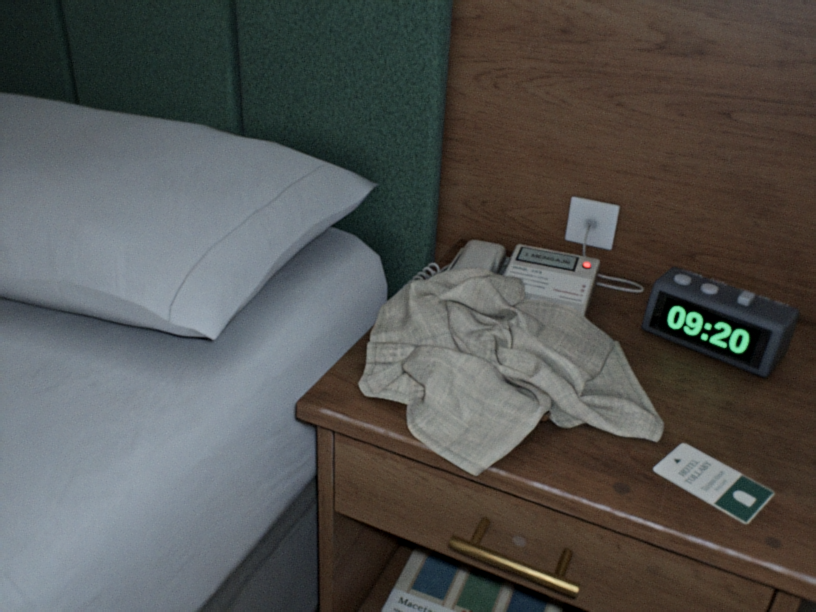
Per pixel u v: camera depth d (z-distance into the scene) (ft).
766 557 2.014
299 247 3.012
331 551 2.876
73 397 2.416
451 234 3.569
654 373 2.697
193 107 3.749
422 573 3.479
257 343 2.733
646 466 2.288
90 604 2.060
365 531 3.143
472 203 3.454
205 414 2.433
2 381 2.465
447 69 3.185
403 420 2.418
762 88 2.766
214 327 2.427
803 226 2.910
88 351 2.625
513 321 2.628
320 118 3.472
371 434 2.398
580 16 2.919
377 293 3.290
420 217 3.476
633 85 2.946
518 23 3.026
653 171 3.055
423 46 3.120
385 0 3.104
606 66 2.957
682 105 2.903
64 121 3.353
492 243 3.153
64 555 1.975
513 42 3.067
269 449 2.742
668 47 2.837
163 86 3.771
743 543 2.051
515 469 2.252
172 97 3.777
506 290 2.723
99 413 2.361
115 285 2.486
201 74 3.644
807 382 2.692
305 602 3.404
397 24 3.126
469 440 2.307
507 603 3.363
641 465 2.291
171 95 3.774
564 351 2.599
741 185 2.939
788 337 2.718
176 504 2.304
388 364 2.613
